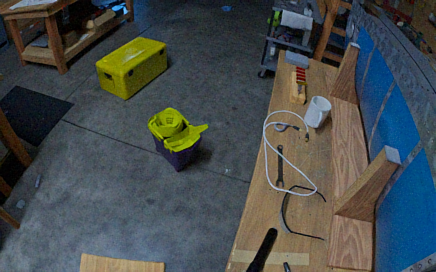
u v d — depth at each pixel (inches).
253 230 24.06
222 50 115.97
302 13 79.65
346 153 31.32
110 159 68.32
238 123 82.63
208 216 59.73
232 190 65.39
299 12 79.91
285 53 49.42
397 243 13.71
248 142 77.35
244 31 135.14
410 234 12.25
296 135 33.76
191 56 109.67
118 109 82.58
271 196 26.96
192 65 104.41
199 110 85.29
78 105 82.57
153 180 65.27
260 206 26.02
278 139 32.94
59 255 46.82
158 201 61.22
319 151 32.10
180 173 67.64
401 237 13.40
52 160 65.32
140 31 126.46
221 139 77.25
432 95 18.12
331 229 23.83
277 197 26.91
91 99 85.22
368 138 27.75
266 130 33.89
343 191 27.04
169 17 142.74
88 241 51.06
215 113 84.94
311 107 33.52
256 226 24.38
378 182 19.09
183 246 53.80
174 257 51.69
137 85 86.93
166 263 50.46
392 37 28.98
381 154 18.07
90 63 102.11
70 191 59.47
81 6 113.97
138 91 89.89
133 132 76.09
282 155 30.86
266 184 28.00
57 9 74.59
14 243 45.18
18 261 42.21
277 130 33.81
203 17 145.71
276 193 27.26
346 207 23.25
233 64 107.76
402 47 26.71
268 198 26.76
